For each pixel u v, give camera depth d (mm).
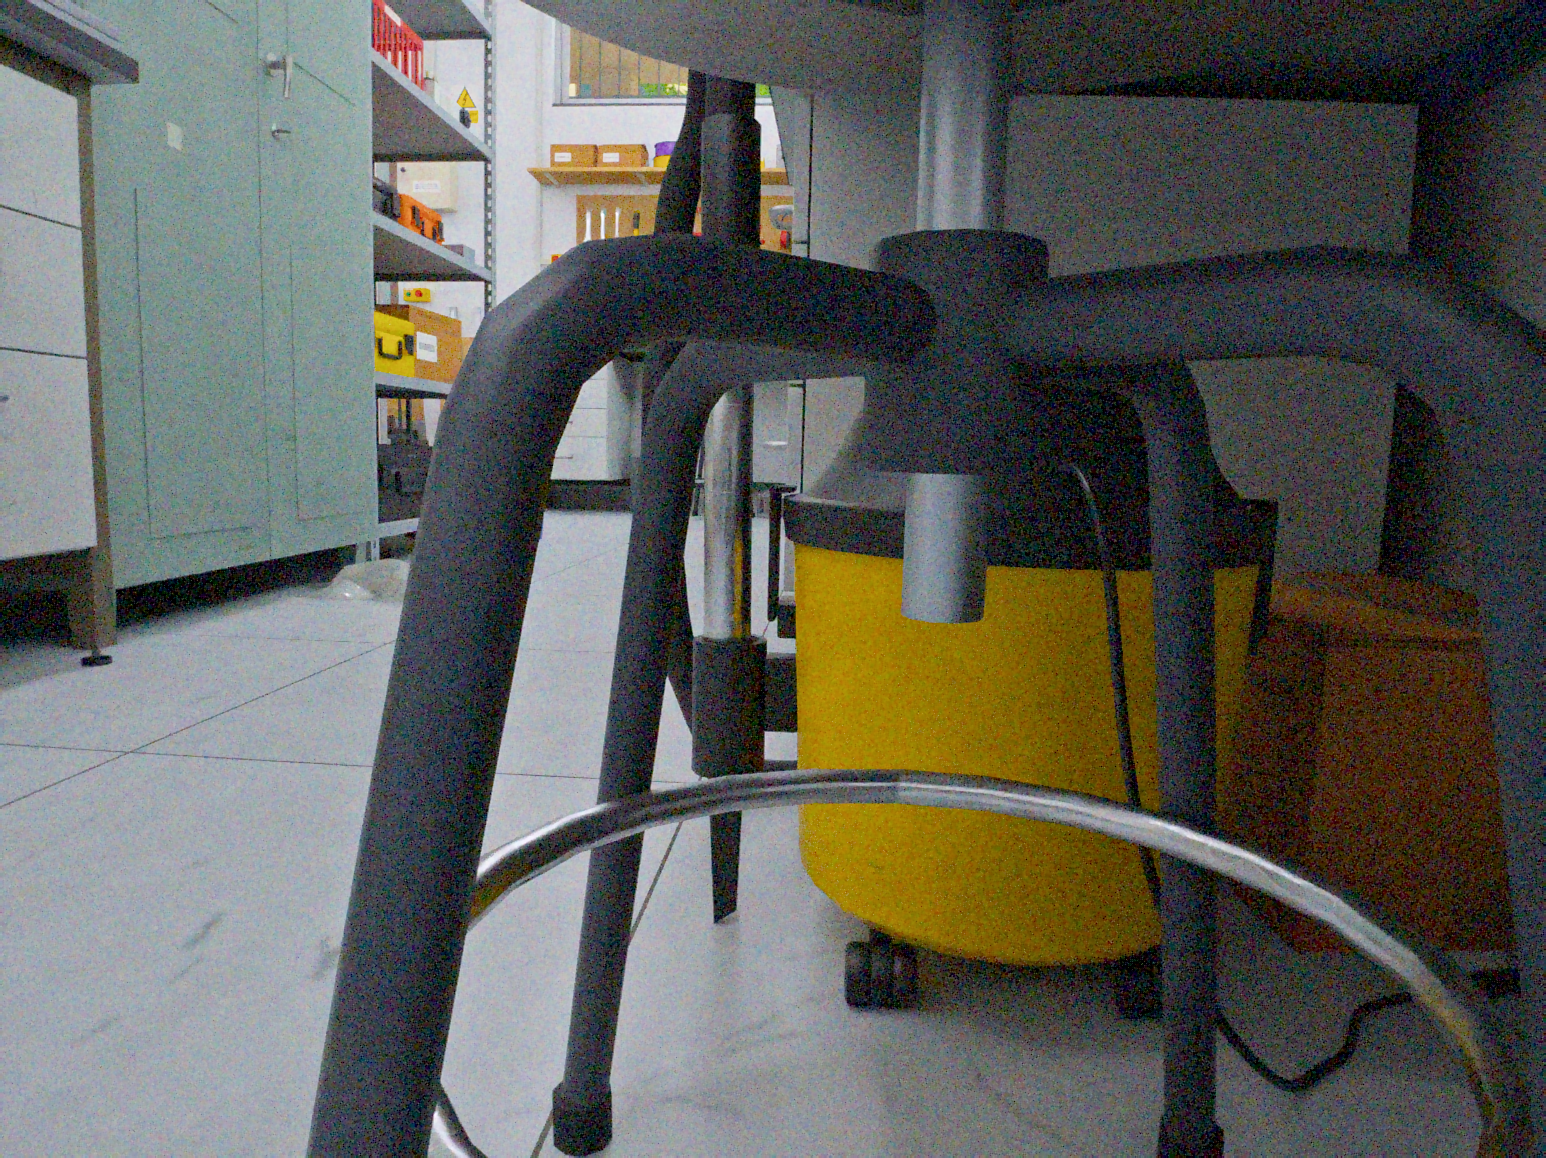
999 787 416
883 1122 476
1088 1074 516
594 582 2384
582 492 5325
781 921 683
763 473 5258
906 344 239
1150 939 544
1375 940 291
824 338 223
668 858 784
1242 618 547
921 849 541
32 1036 516
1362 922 299
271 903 684
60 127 1235
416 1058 174
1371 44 908
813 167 994
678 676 825
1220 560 508
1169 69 361
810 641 596
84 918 649
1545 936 164
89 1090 475
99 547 1361
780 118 1187
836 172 994
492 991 583
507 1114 474
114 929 636
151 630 1645
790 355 300
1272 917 682
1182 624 362
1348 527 1005
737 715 640
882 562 532
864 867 568
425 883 171
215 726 1104
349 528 2212
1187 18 319
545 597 2127
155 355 1548
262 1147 442
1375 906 304
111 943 618
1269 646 699
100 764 961
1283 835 671
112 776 928
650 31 343
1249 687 727
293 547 1983
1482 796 636
